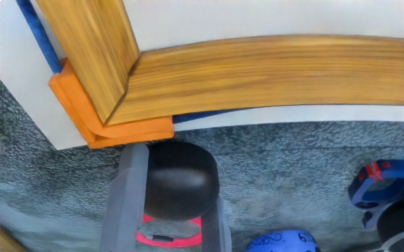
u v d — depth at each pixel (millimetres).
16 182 209
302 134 126
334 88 71
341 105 95
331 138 123
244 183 180
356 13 56
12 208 261
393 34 57
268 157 149
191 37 83
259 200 199
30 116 130
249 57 80
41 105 122
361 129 111
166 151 142
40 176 198
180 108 95
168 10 74
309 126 119
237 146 145
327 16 62
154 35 84
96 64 79
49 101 119
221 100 88
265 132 130
